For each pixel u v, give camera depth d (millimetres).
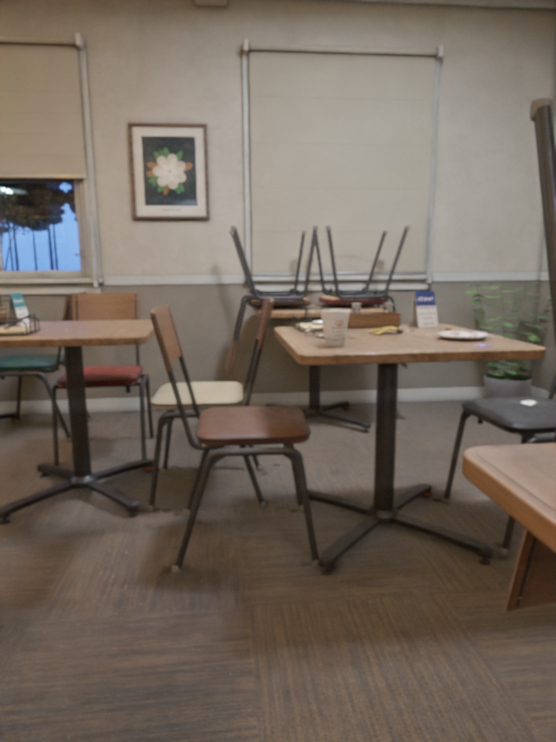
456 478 2606
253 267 3758
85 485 2400
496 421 1945
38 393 3807
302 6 3514
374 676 1350
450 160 3794
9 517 2236
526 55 3713
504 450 732
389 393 1965
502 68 3713
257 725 1208
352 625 1543
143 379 2882
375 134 3670
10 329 2128
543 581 995
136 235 3675
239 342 3883
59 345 1988
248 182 3669
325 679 1341
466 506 2301
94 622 1566
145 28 3446
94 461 2880
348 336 1956
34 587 1741
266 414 1956
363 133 3661
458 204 3857
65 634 1515
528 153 3840
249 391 2266
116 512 2273
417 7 3585
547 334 3941
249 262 3769
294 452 1764
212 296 3803
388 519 2037
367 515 2102
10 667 1391
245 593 1699
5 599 1679
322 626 1539
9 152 3465
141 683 1333
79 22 3402
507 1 3607
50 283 3664
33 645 1472
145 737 1179
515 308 3753
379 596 1677
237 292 3816
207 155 3605
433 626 1535
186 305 3797
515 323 4068
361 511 2131
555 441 860
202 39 3491
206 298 3802
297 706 1259
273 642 1475
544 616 1575
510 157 3832
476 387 4125
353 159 3687
